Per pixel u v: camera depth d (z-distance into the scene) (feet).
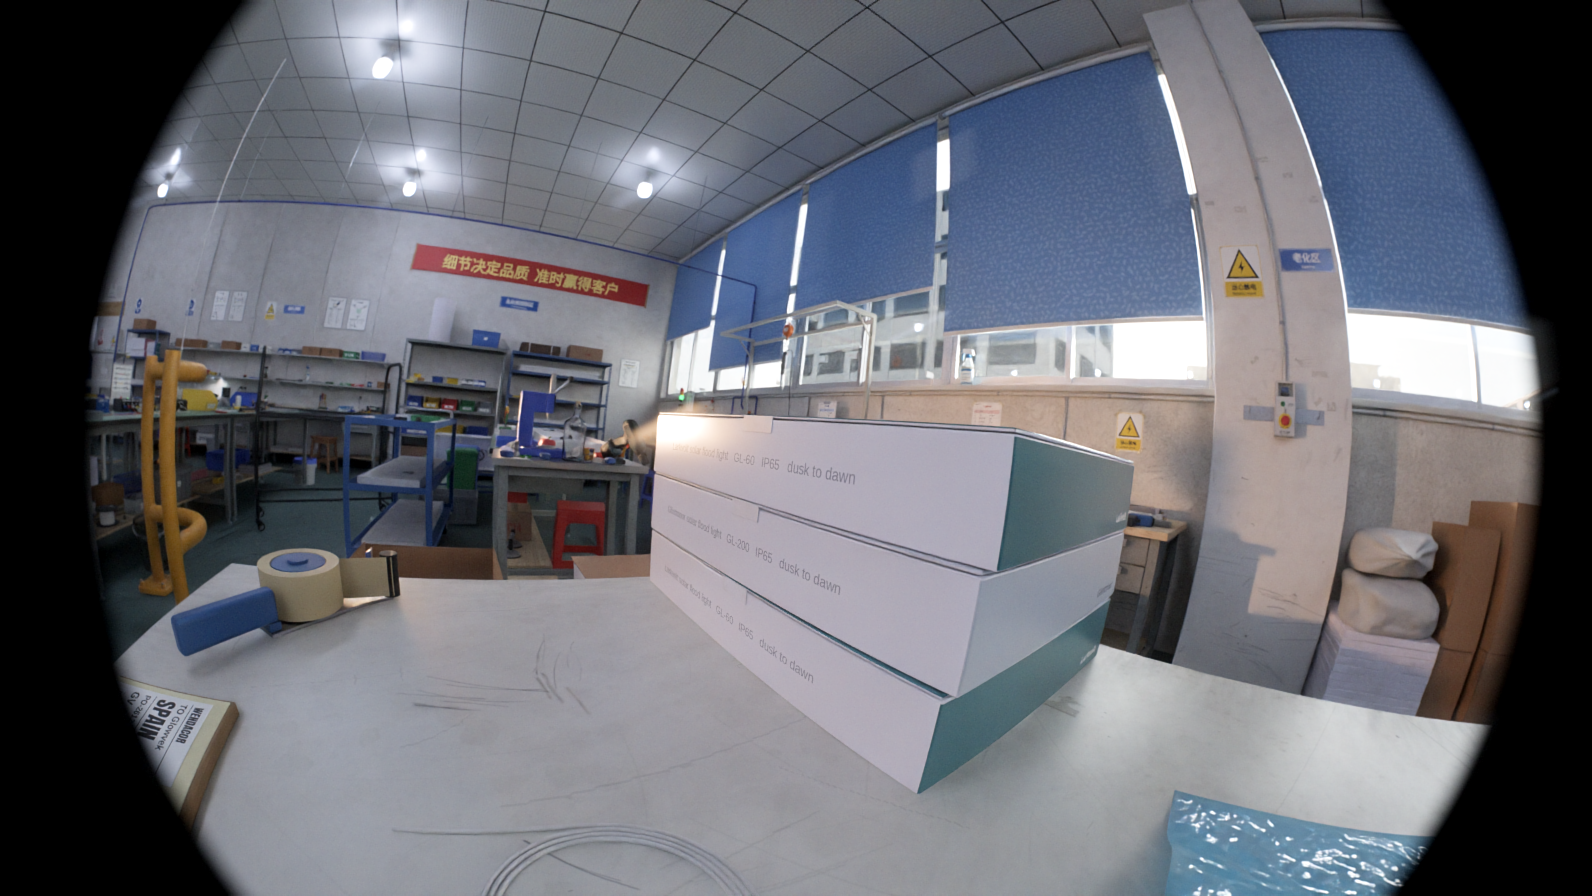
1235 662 4.139
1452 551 1.529
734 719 1.124
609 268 21.271
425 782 0.567
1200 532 5.526
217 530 4.157
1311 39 2.355
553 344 20.041
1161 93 5.316
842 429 1.168
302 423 12.336
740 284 17.141
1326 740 0.655
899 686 0.938
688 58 8.268
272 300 10.396
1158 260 5.965
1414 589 1.851
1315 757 0.611
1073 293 7.292
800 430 1.295
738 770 0.907
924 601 0.927
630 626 1.616
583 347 19.812
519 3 5.427
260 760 0.321
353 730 0.588
